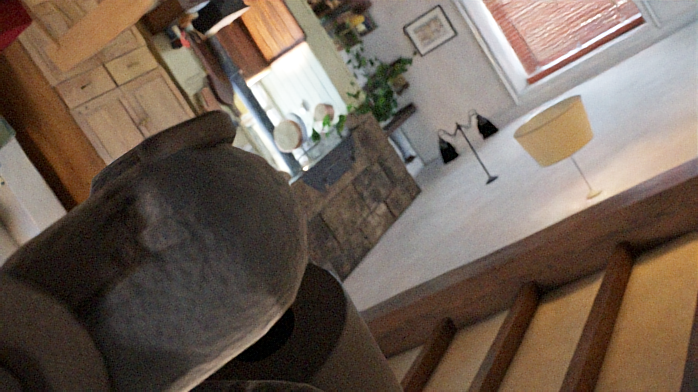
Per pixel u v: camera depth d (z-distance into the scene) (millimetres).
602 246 4068
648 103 6334
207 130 68
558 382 3386
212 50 7450
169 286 64
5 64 5482
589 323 3464
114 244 64
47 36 2585
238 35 7978
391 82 8675
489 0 8926
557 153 4990
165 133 67
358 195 7580
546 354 3665
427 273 5785
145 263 64
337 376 80
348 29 8378
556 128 4927
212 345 67
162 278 64
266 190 68
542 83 8771
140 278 64
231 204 65
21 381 61
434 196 7841
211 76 6589
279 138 7278
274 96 8233
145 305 64
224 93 6610
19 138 5670
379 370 87
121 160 115
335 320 82
